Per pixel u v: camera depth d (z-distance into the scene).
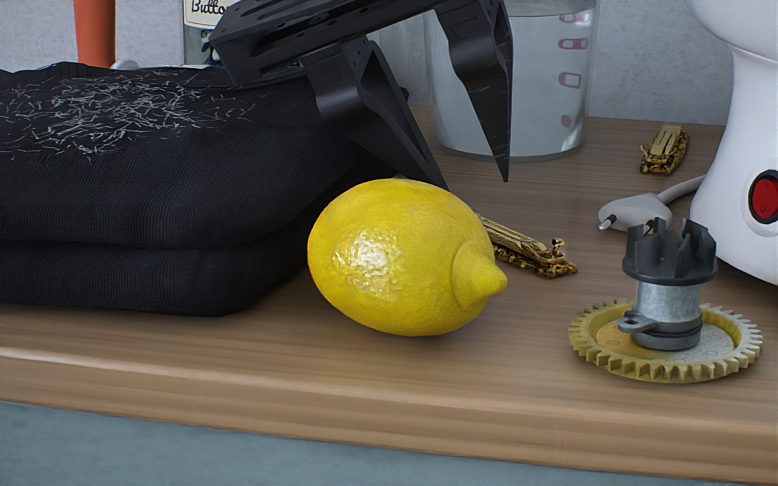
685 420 0.530
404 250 0.567
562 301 0.637
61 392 0.580
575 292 0.647
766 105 0.643
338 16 0.665
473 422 0.546
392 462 0.569
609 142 0.876
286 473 0.580
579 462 0.541
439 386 0.555
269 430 0.565
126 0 0.994
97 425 0.593
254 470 0.583
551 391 0.552
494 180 0.802
